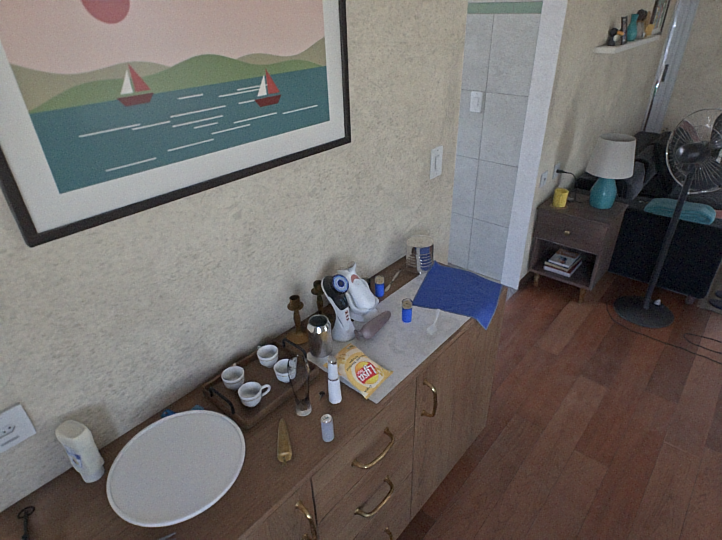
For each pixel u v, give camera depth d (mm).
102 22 787
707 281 2708
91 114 818
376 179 1529
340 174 1388
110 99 834
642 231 2830
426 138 1676
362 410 1143
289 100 1136
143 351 1070
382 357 1305
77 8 754
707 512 1731
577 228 2693
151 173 934
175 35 884
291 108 1149
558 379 2345
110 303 974
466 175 3005
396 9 1344
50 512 933
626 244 2923
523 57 2479
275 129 1132
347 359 1230
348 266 1454
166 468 929
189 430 1010
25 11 706
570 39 2391
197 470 923
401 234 1755
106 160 862
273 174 1194
